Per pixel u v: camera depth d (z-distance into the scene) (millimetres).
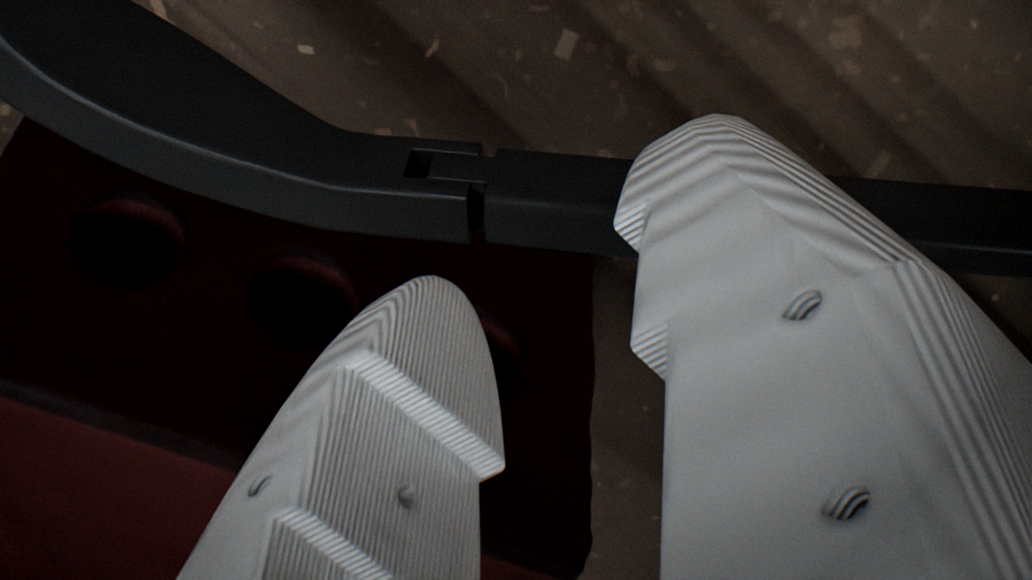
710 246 66
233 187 140
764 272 62
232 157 139
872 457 50
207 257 178
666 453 58
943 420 50
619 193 134
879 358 54
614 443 226
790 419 54
